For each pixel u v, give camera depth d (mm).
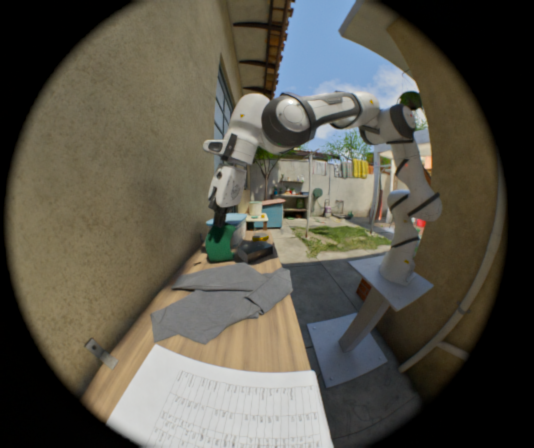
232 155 259
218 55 434
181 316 176
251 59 947
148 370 72
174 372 84
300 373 94
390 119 183
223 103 913
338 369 397
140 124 168
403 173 267
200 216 528
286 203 4554
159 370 79
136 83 111
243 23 388
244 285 243
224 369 103
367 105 189
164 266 281
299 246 2223
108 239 133
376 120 223
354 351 475
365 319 434
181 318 172
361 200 4464
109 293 116
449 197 209
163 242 286
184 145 361
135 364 71
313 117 165
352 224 3507
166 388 58
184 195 394
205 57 314
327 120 177
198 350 125
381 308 374
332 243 2193
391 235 2374
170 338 133
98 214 115
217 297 221
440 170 237
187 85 282
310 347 607
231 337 154
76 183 72
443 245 246
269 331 166
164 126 245
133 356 81
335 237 2539
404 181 275
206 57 322
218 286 232
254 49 777
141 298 185
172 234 328
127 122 135
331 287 1166
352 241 2206
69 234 65
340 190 4387
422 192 221
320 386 331
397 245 338
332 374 378
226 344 142
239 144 251
